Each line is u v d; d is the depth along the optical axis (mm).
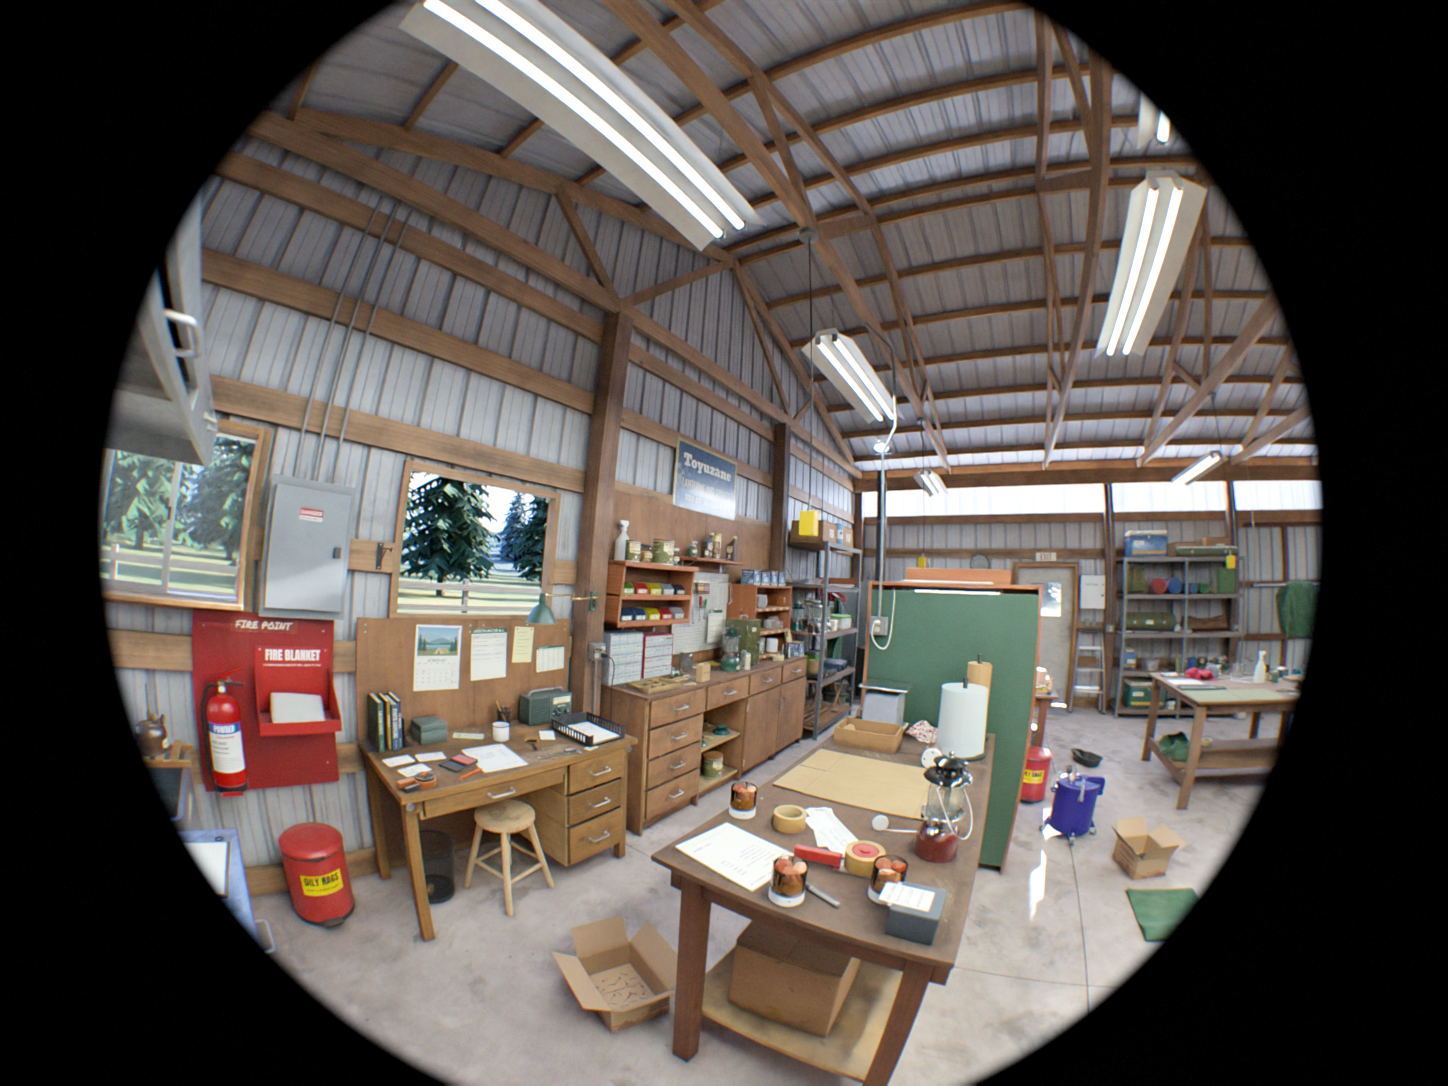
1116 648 4980
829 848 1130
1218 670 2624
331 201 1473
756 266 4460
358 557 1761
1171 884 1337
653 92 1922
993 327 4228
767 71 1795
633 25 1003
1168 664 4427
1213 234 2147
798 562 5655
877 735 1938
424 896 1325
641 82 1825
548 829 2006
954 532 6617
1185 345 3186
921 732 2121
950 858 1004
